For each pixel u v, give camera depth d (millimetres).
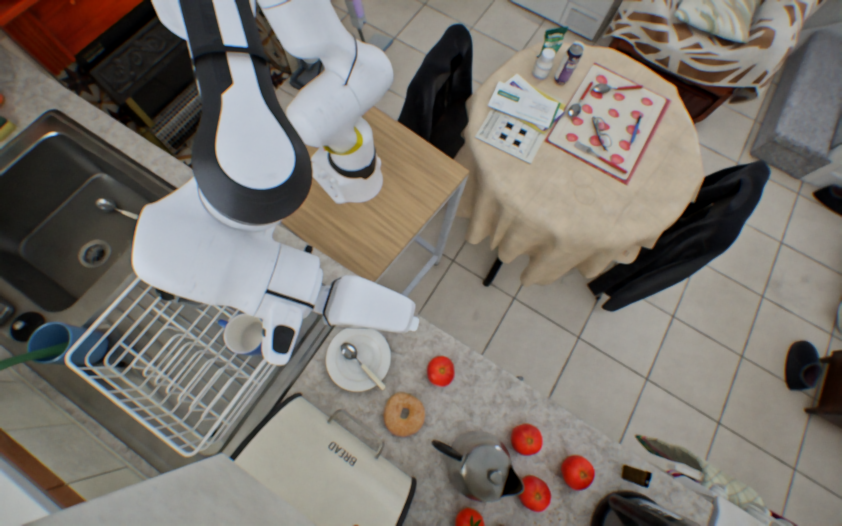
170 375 839
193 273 368
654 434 1710
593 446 823
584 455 817
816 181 2133
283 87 2230
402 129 1163
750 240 2033
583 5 2279
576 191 1198
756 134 2254
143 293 821
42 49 1179
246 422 809
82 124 1026
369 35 2380
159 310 883
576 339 1831
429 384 850
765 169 1243
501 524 771
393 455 803
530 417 837
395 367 859
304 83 2174
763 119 2292
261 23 2016
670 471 1402
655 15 1863
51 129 1014
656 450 1252
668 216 1175
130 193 1153
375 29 2397
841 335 1888
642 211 1176
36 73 1072
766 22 1795
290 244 941
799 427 1743
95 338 817
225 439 804
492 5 2501
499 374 863
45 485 601
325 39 660
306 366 852
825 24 2271
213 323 878
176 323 853
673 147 1265
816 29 2291
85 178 1150
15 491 576
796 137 2023
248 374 846
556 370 1782
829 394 1685
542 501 736
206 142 311
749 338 1865
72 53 1264
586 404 1739
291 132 343
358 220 1063
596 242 1160
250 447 663
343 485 669
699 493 861
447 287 1887
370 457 750
